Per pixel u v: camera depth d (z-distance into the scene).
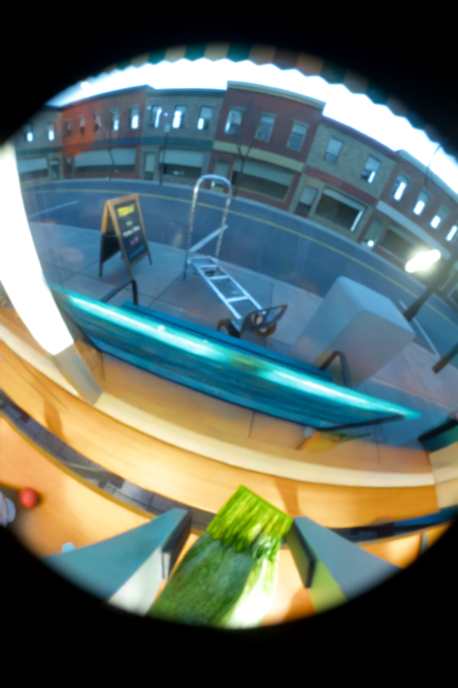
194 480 0.457
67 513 0.126
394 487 0.491
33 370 0.524
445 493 0.398
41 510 0.114
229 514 0.051
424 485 0.474
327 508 0.438
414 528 0.403
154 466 0.458
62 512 0.124
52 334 0.293
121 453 0.456
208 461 0.504
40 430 0.778
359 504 0.446
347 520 0.406
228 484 0.467
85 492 0.152
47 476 0.145
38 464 0.149
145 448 0.487
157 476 0.440
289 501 0.451
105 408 0.511
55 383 0.530
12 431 0.158
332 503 0.451
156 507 0.724
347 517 0.414
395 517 0.396
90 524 0.128
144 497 0.744
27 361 0.516
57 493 0.137
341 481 0.488
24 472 0.133
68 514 0.125
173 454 0.496
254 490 0.465
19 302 0.207
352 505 0.445
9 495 0.104
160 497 0.766
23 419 0.764
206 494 0.435
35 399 0.462
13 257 0.168
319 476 0.496
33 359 0.528
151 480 0.428
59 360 0.327
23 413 0.754
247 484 0.475
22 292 0.203
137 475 0.427
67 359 0.352
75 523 0.122
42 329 0.265
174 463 0.478
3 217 0.128
